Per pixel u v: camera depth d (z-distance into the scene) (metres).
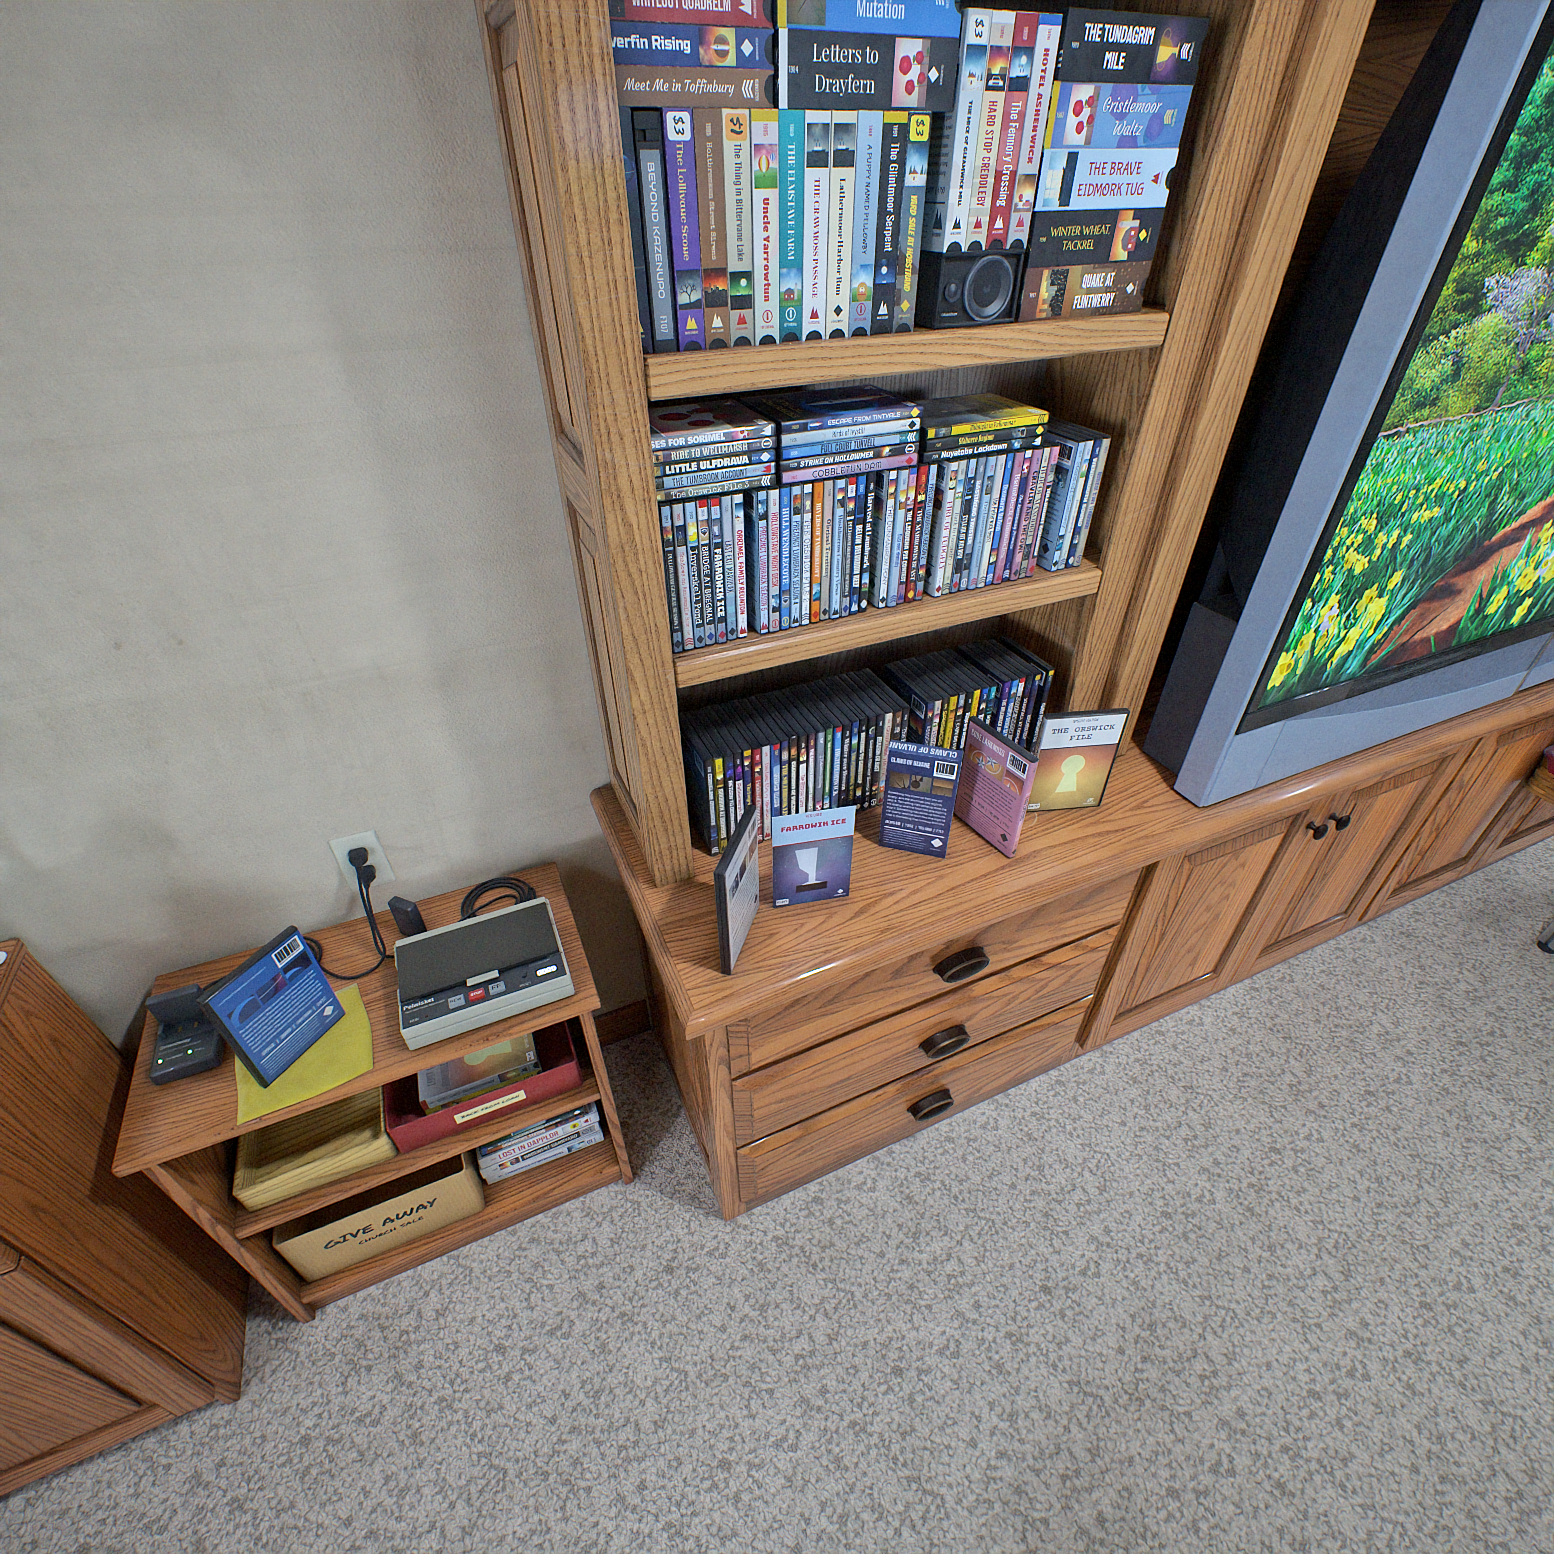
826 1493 1.179
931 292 0.875
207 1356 1.218
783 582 0.997
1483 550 1.219
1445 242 0.826
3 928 1.099
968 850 1.236
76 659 0.954
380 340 0.900
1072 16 0.767
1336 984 1.905
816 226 0.782
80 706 0.984
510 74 0.710
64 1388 1.053
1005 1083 1.664
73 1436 1.120
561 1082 1.318
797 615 1.035
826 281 0.816
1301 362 1.169
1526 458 1.124
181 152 0.755
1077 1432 1.233
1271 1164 1.562
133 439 0.860
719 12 0.660
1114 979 1.540
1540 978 1.914
